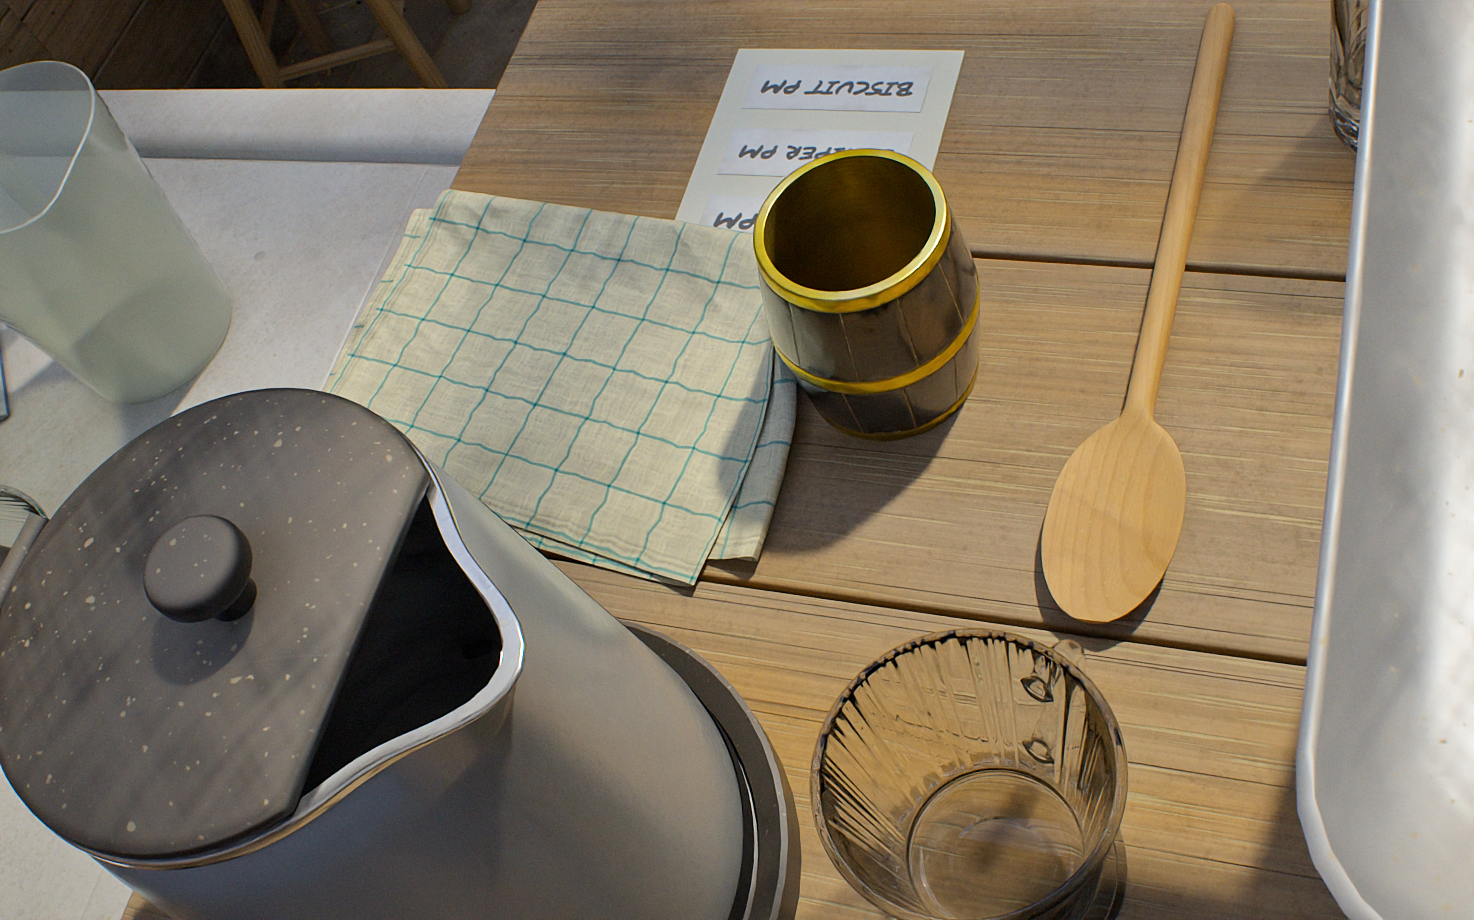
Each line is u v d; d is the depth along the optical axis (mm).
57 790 309
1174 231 564
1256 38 619
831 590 537
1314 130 586
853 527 548
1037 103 632
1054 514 521
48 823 309
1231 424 529
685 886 421
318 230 781
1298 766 209
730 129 669
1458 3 294
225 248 794
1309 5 621
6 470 751
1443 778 219
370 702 511
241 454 342
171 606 299
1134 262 577
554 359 623
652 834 399
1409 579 234
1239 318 551
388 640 493
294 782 299
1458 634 230
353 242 769
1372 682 224
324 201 792
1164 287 552
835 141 647
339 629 313
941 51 660
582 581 567
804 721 513
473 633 512
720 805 446
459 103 810
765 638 534
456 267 666
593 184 676
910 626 521
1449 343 256
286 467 336
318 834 307
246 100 865
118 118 891
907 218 552
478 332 642
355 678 496
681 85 695
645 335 616
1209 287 562
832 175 531
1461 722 223
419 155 807
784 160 649
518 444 604
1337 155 577
